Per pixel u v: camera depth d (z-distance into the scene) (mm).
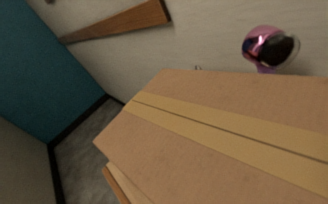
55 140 1977
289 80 167
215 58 393
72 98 1996
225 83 208
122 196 287
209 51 390
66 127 2025
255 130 145
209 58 407
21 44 1576
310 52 246
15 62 1579
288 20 237
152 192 146
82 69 1992
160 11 380
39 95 1770
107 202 1113
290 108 145
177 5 356
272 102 158
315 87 149
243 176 123
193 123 183
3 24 1463
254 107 163
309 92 148
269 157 124
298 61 268
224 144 149
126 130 228
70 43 1492
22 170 1190
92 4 630
